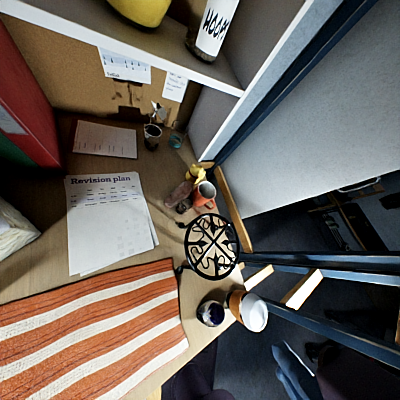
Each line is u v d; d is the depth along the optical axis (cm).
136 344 32.1
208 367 78.4
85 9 20.5
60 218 35.1
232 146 100.1
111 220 39.9
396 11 43.0
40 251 31.4
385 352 26.7
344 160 58.1
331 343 149.2
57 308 28.9
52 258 31.8
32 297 28.0
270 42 29.2
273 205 89.7
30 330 26.5
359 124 53.0
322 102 61.3
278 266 80.0
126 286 35.4
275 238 174.8
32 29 29.3
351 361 14.6
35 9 16.6
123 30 22.7
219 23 26.3
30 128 26.0
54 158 33.3
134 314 34.0
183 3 32.2
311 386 19.7
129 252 38.6
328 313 158.8
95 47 34.5
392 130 46.9
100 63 37.5
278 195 85.7
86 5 20.9
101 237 37.2
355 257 52.6
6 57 24.6
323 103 61.1
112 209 41.1
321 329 36.1
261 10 29.8
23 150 28.5
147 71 42.4
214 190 50.6
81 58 35.5
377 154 50.4
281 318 133.9
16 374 24.1
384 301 234.7
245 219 164.4
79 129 45.5
